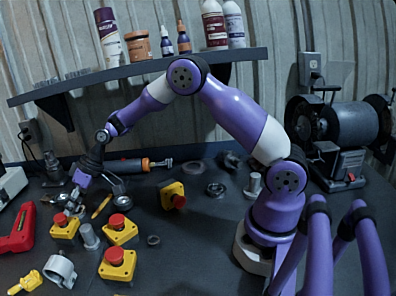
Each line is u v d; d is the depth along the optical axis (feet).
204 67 0.946
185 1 1.839
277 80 1.917
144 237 1.624
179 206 1.738
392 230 0.612
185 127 2.556
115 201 1.936
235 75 2.076
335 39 1.384
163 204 1.830
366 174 1.210
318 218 0.325
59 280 1.307
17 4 2.280
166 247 1.472
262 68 1.885
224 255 1.247
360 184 1.121
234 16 1.470
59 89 1.911
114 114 1.473
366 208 0.266
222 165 2.265
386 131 0.867
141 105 1.268
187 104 2.411
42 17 2.314
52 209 2.297
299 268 0.913
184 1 1.828
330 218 0.318
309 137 1.282
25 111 2.947
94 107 2.762
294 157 0.765
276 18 1.597
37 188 2.855
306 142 1.339
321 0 1.234
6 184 2.557
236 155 2.084
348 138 1.053
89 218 2.015
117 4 2.046
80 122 2.908
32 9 2.282
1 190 2.451
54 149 3.267
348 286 0.604
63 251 1.629
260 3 1.583
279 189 0.837
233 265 1.151
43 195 2.636
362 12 0.984
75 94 2.741
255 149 0.871
